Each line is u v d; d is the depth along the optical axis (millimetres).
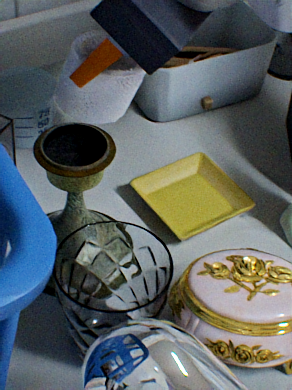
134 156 866
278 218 814
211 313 656
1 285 404
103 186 832
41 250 422
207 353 535
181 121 909
